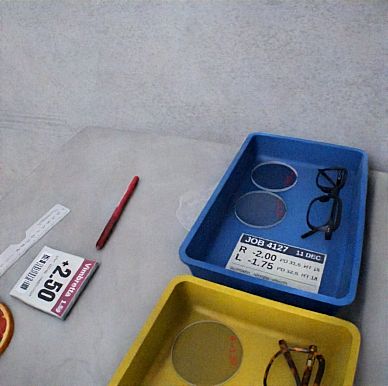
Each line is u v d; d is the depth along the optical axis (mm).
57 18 565
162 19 490
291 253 350
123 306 326
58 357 285
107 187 483
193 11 461
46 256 379
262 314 276
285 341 276
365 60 403
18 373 271
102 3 509
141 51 546
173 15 478
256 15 428
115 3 500
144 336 256
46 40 614
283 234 374
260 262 346
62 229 423
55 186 501
